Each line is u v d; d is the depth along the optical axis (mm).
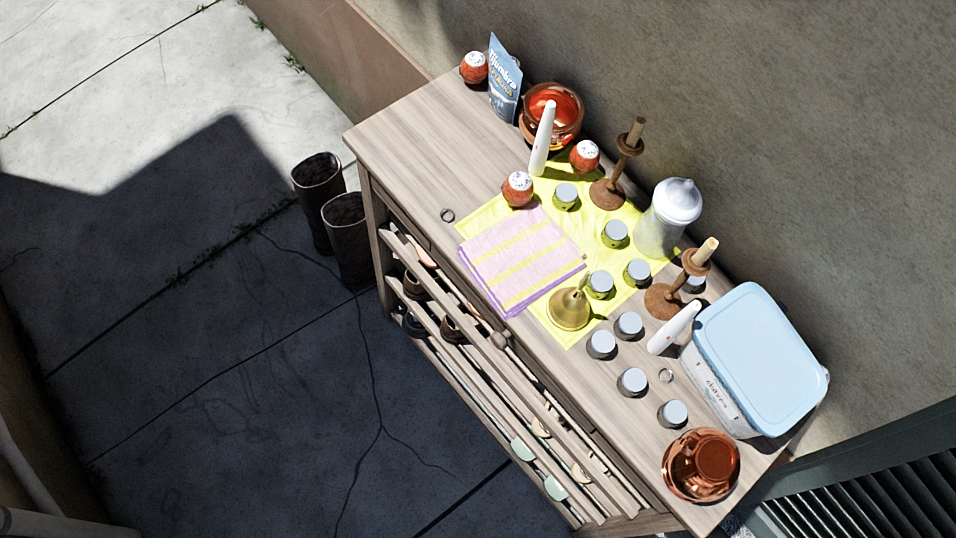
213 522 1456
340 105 1977
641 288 933
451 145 1011
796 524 1320
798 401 769
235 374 1623
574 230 963
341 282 1759
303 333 1688
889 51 533
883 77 557
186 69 2037
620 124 973
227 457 1530
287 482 1520
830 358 871
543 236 949
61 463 1361
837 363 863
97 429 1517
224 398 1593
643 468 822
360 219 1585
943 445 803
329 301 1733
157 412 1558
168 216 1798
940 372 692
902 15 497
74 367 1580
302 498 1507
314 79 2034
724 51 720
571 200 952
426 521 1512
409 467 1565
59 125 1909
